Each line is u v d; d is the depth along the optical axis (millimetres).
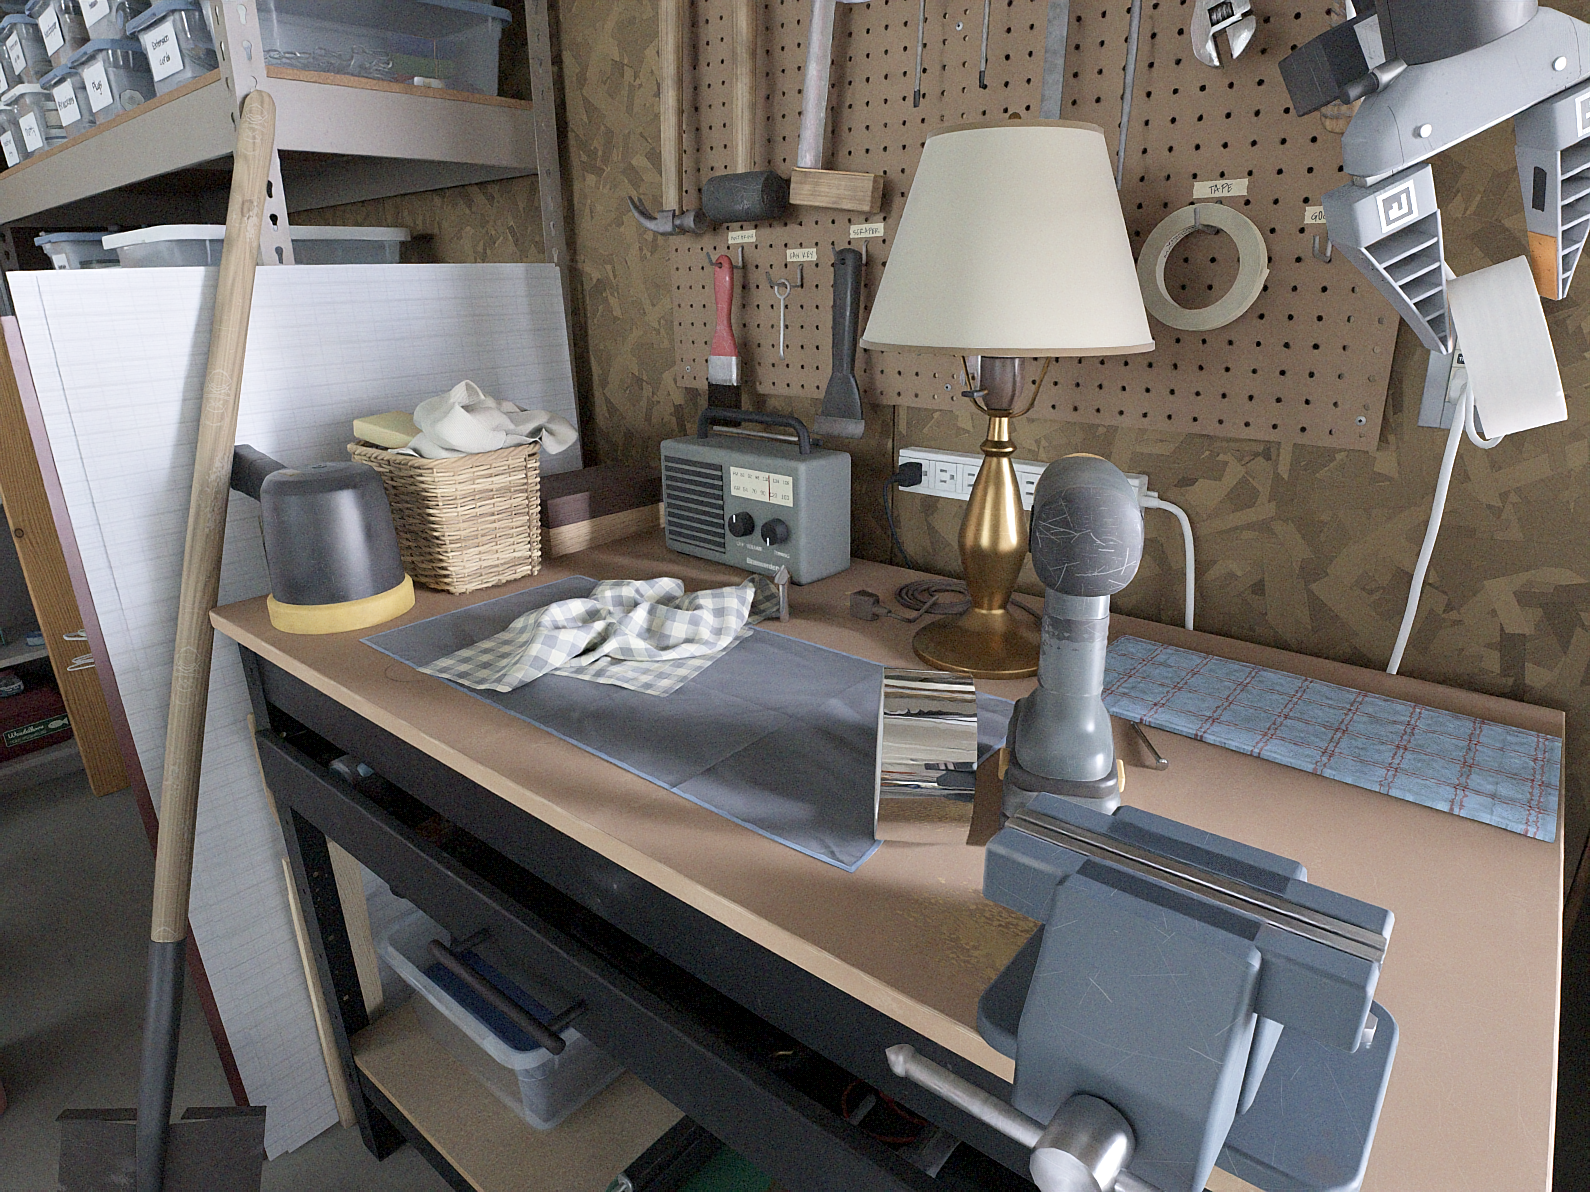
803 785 653
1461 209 747
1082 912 338
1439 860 555
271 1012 1240
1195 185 852
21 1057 1437
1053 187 676
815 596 1044
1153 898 335
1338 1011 295
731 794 643
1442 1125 377
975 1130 485
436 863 782
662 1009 621
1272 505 908
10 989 1583
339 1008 1181
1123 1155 314
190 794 1023
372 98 1162
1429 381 760
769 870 560
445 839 918
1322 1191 338
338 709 899
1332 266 800
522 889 849
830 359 1174
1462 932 492
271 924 1223
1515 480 774
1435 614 841
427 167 1605
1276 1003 308
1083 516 485
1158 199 877
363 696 801
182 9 1169
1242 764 673
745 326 1254
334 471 940
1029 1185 560
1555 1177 622
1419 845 571
